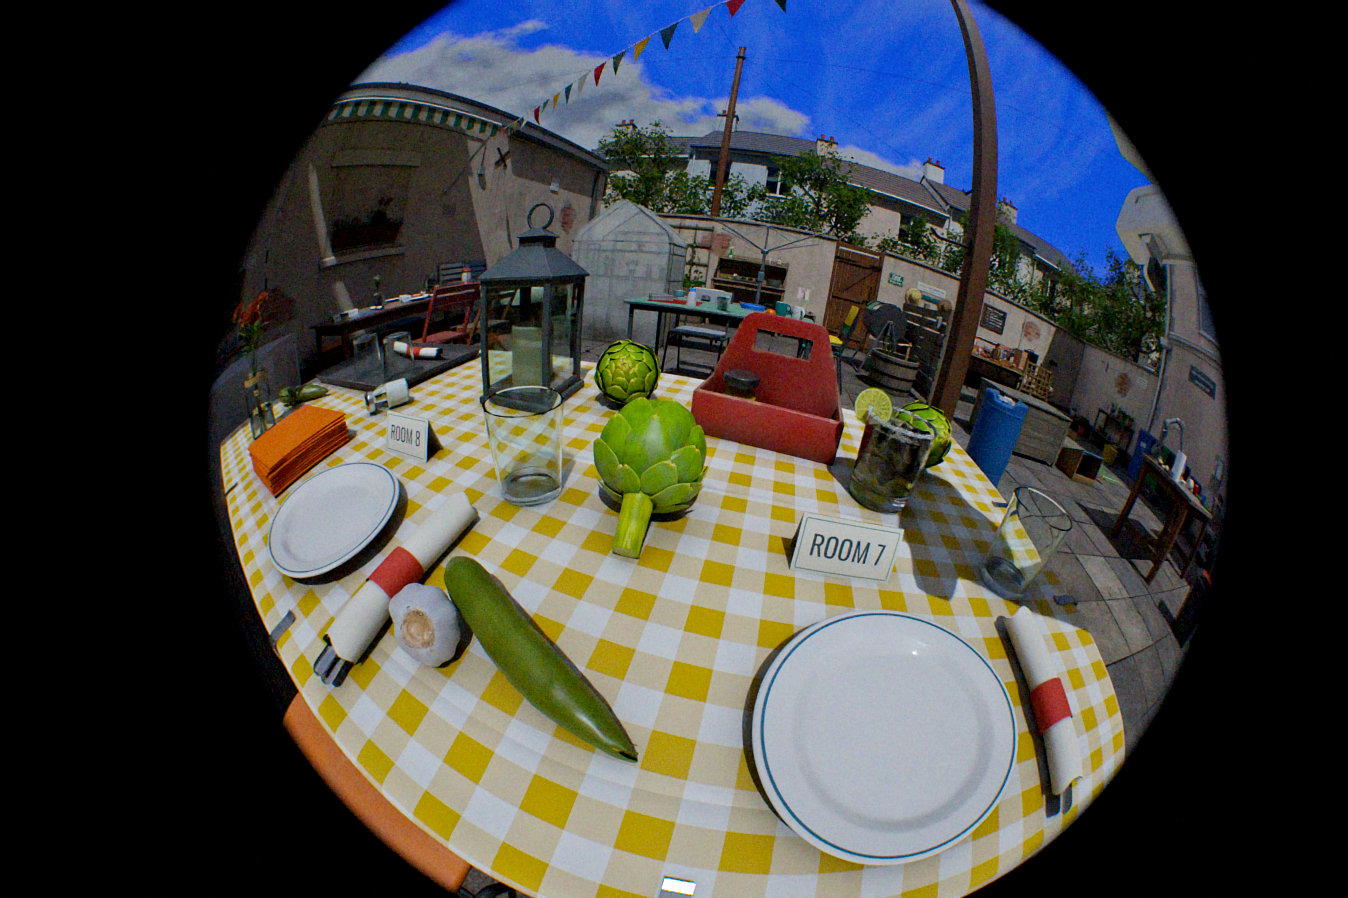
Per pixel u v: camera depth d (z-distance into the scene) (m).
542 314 0.444
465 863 0.112
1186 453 1.986
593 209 5.899
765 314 0.491
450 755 0.107
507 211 3.842
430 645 0.140
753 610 0.253
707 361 3.995
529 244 0.437
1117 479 3.114
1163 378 2.660
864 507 0.397
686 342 4.807
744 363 0.527
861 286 6.166
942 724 0.156
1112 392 4.348
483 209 3.387
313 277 1.412
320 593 0.145
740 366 0.530
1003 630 0.232
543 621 0.212
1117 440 4.152
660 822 0.110
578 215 5.608
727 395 0.480
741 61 5.567
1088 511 2.067
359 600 0.143
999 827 0.072
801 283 6.354
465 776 0.100
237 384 0.232
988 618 0.247
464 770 0.103
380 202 1.810
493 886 0.107
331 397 0.437
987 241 0.705
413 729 0.108
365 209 1.700
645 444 0.283
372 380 0.530
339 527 0.203
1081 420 5.070
